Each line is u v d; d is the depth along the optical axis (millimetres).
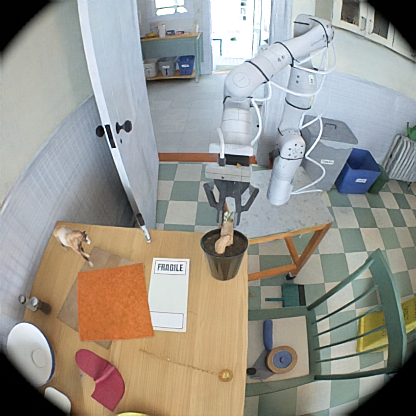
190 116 2777
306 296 1305
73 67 789
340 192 1878
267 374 655
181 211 1787
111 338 520
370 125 1643
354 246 1519
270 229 875
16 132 543
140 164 1394
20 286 559
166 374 466
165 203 1843
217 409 396
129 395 412
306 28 437
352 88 1423
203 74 3960
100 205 1238
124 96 1041
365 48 1126
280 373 613
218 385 446
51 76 658
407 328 702
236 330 553
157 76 3639
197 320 575
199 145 2349
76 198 984
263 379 644
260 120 534
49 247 716
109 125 815
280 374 650
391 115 1503
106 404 378
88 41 542
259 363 690
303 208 939
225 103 527
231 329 555
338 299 1261
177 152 2279
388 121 1559
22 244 602
